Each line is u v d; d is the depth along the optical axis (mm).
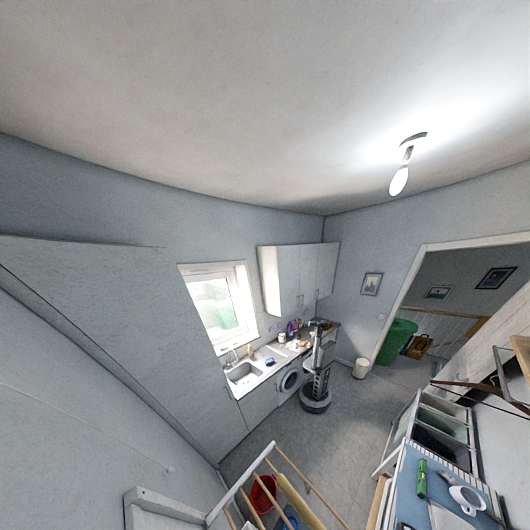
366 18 365
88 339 711
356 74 449
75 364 567
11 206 823
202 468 1207
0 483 229
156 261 757
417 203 1697
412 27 391
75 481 299
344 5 346
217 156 737
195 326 986
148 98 503
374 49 410
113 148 747
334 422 2219
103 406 525
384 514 1342
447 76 505
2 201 811
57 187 868
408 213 1758
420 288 3744
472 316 2813
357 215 2031
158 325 850
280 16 349
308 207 1698
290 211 1826
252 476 1747
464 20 404
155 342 870
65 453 316
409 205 1733
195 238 1271
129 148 732
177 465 759
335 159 799
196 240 1279
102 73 461
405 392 2629
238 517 1397
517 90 625
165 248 763
